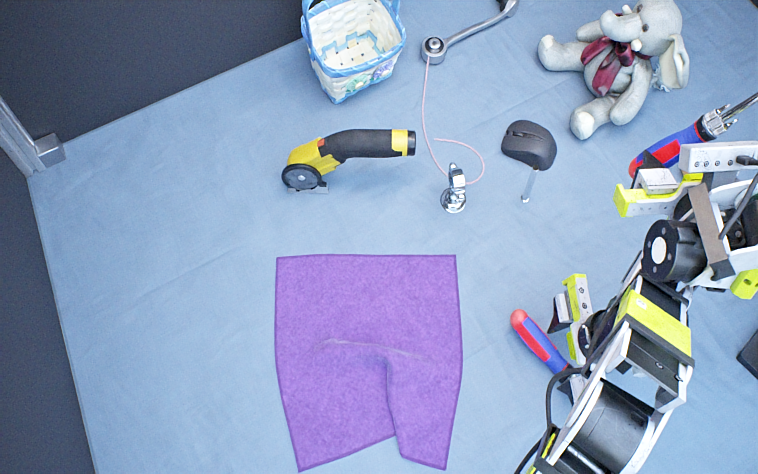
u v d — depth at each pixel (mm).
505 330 1003
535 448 673
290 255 1070
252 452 928
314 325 1010
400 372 947
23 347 836
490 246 1069
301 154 1062
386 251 1069
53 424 836
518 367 976
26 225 1046
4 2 936
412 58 1258
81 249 1083
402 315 1015
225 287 1046
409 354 975
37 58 1029
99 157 1168
